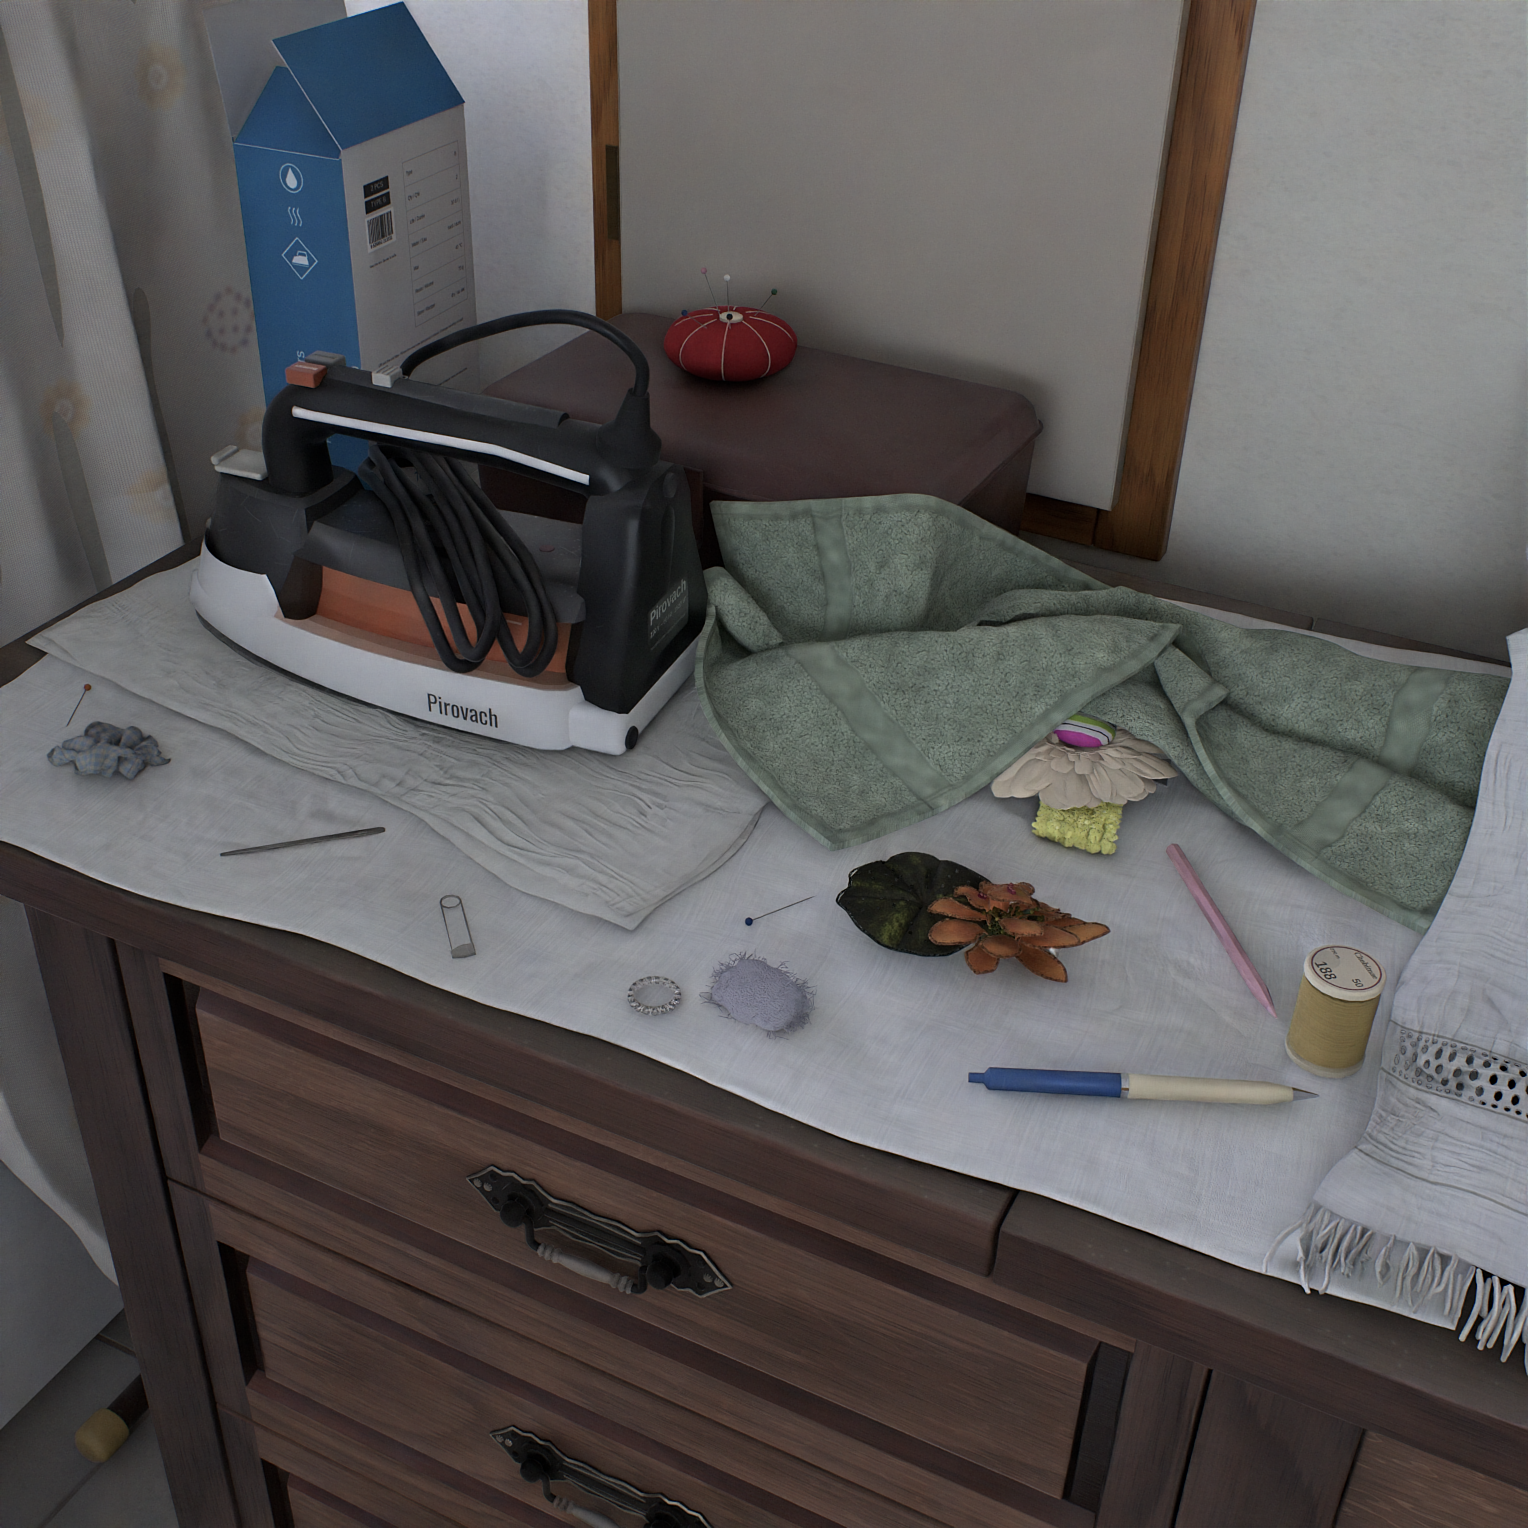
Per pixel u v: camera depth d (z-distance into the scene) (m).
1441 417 1.085
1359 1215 0.669
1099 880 0.846
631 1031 0.749
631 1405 0.874
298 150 1.006
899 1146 0.697
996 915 0.775
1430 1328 0.635
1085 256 1.099
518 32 1.237
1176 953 0.802
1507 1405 0.608
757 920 0.813
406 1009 0.765
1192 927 0.818
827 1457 0.823
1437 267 1.045
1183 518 1.191
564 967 0.782
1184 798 0.906
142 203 1.125
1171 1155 0.698
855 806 0.885
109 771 0.882
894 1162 0.695
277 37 1.042
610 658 0.883
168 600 1.042
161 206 1.144
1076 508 1.202
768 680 0.927
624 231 1.235
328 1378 0.996
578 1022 0.753
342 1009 0.785
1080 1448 0.755
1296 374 1.111
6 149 1.031
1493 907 0.801
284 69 1.033
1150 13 1.014
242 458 0.972
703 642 0.947
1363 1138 0.695
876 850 0.861
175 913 0.811
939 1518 0.807
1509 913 0.798
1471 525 1.108
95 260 1.084
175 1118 0.935
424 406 0.898
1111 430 1.146
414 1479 1.007
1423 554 1.130
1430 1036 0.747
